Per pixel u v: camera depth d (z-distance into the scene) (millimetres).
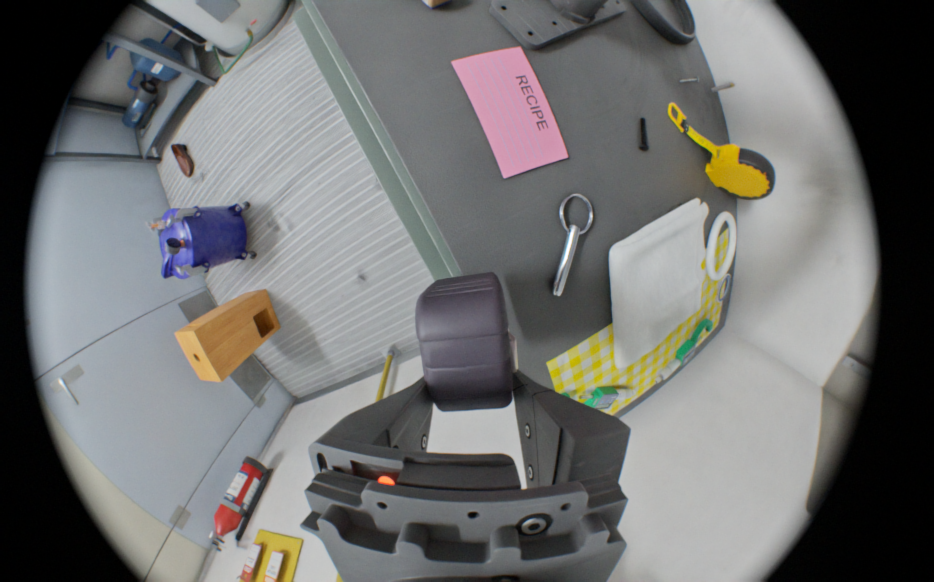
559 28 122
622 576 114
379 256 972
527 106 161
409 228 235
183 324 674
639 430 324
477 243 204
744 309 265
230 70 517
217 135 642
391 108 155
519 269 217
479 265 212
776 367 166
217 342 598
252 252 866
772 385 155
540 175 187
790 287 137
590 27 125
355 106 182
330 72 162
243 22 326
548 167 184
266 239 879
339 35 119
